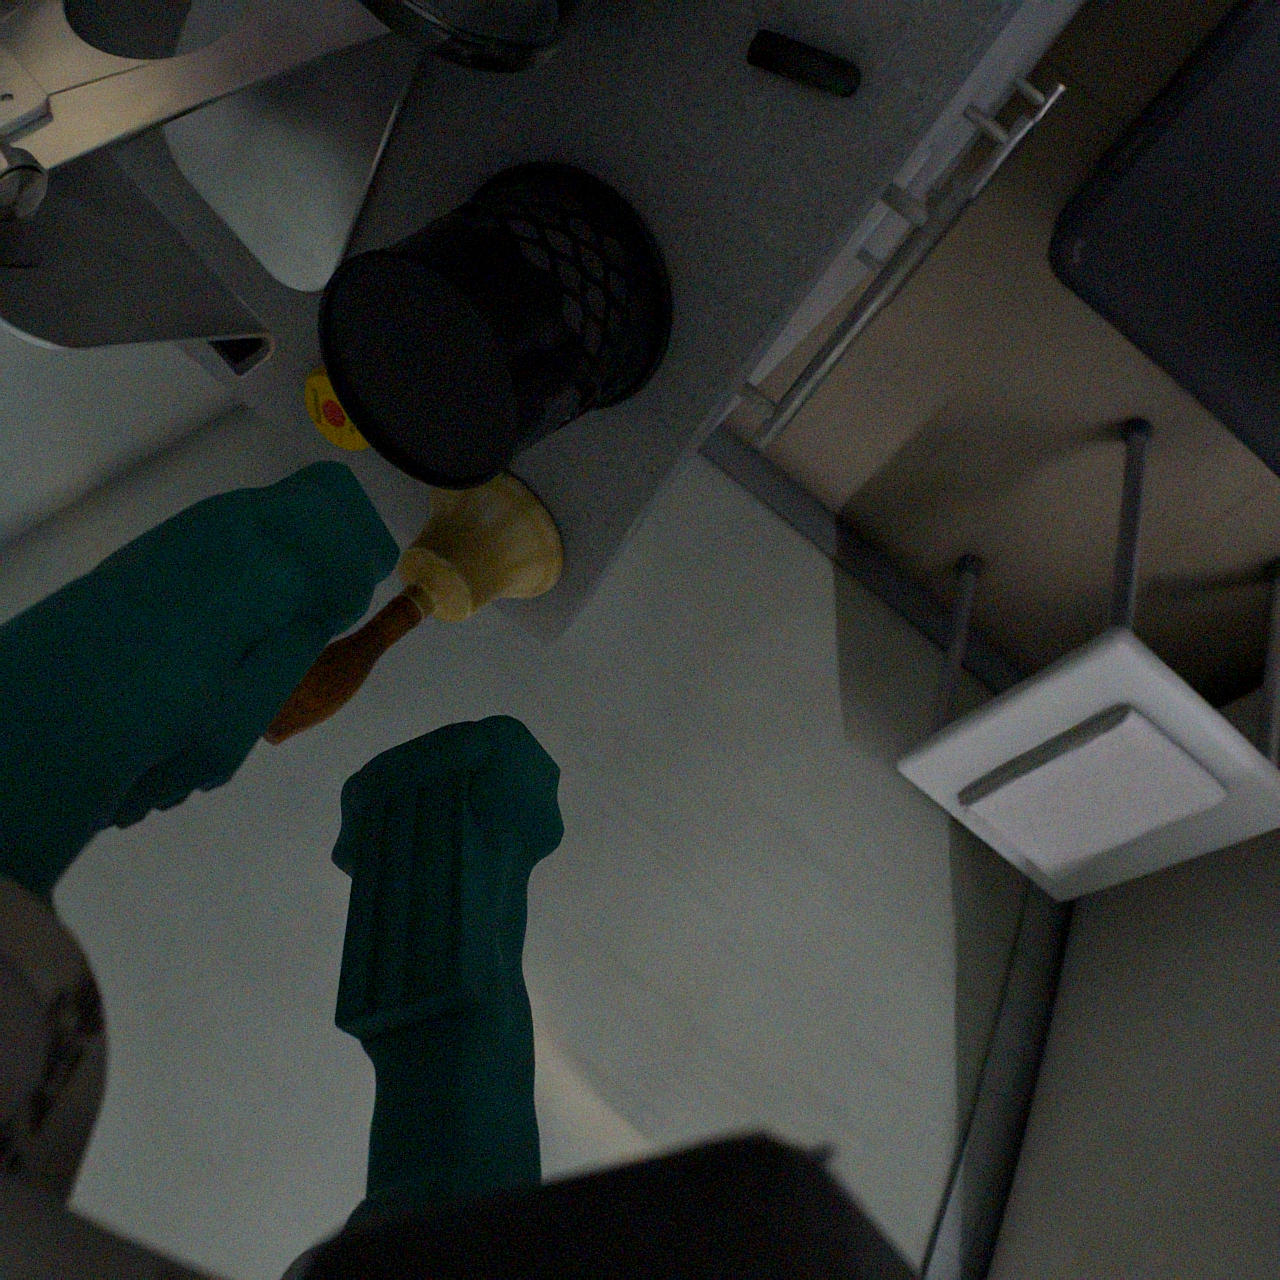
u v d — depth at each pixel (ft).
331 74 0.944
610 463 1.158
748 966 2.892
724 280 0.901
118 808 0.204
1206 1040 2.486
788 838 3.250
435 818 0.312
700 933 2.884
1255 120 1.911
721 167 0.820
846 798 3.478
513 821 0.322
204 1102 2.015
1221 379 2.376
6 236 0.658
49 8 0.665
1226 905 2.815
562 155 0.895
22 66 0.640
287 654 0.242
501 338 0.753
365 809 0.337
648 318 0.938
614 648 3.376
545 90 0.853
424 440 0.907
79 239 0.815
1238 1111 2.197
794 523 4.230
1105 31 2.509
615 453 1.142
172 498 2.883
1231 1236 1.930
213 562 0.230
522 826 0.326
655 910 2.860
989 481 3.849
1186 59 2.241
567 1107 2.398
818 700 3.702
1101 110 2.677
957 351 3.539
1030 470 3.708
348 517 0.269
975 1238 2.641
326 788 2.603
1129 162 2.147
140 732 0.178
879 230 2.007
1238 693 3.724
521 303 0.783
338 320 0.853
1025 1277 2.395
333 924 2.400
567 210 0.859
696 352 0.978
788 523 4.252
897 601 4.247
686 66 0.768
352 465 1.460
